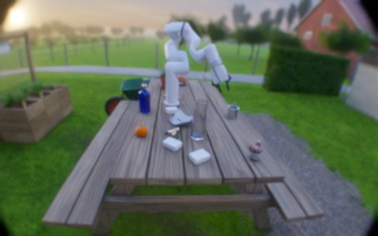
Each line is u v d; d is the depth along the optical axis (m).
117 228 1.232
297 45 11.518
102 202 0.939
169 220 1.334
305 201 0.998
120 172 0.698
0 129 1.894
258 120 3.157
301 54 4.664
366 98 4.097
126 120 1.775
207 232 1.266
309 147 2.442
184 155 0.831
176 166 0.758
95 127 2.508
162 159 0.793
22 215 1.184
